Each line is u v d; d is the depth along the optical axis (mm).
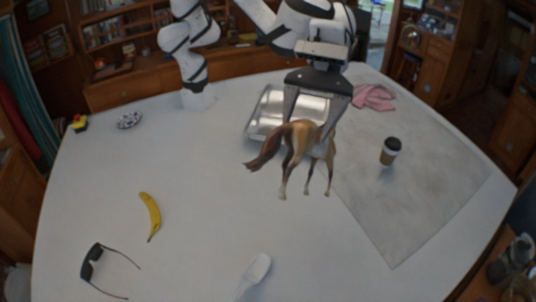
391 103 1100
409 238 554
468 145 852
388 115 1015
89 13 1356
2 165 689
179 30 800
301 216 637
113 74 1443
